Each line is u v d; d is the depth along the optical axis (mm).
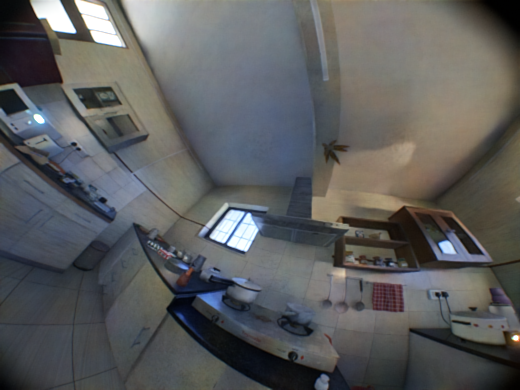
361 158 854
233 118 1019
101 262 518
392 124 396
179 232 1433
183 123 1216
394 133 444
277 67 374
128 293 290
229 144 1418
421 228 334
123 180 824
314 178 1159
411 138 365
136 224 1026
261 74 466
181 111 1010
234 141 1346
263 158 1462
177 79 534
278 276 715
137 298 273
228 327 218
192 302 347
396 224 549
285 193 1608
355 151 831
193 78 541
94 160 462
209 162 1905
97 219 434
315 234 655
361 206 1017
